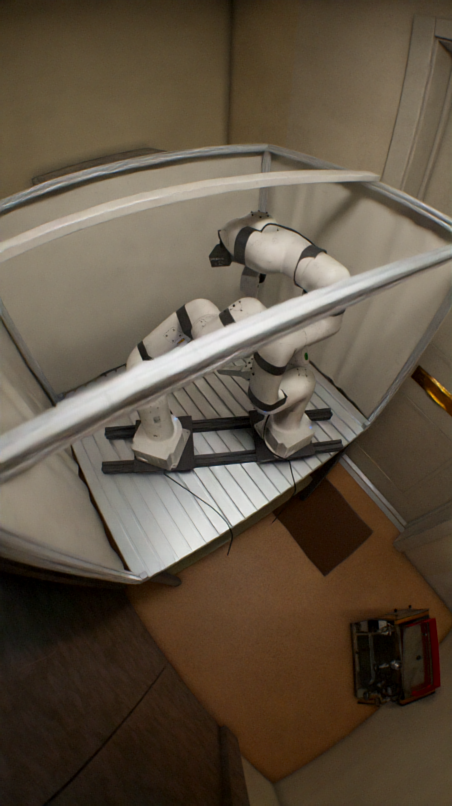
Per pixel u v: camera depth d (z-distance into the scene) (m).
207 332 0.616
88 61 0.591
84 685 0.481
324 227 0.794
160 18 0.545
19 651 0.383
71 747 0.268
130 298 0.941
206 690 1.093
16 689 0.293
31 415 0.635
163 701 0.761
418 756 0.474
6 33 0.328
